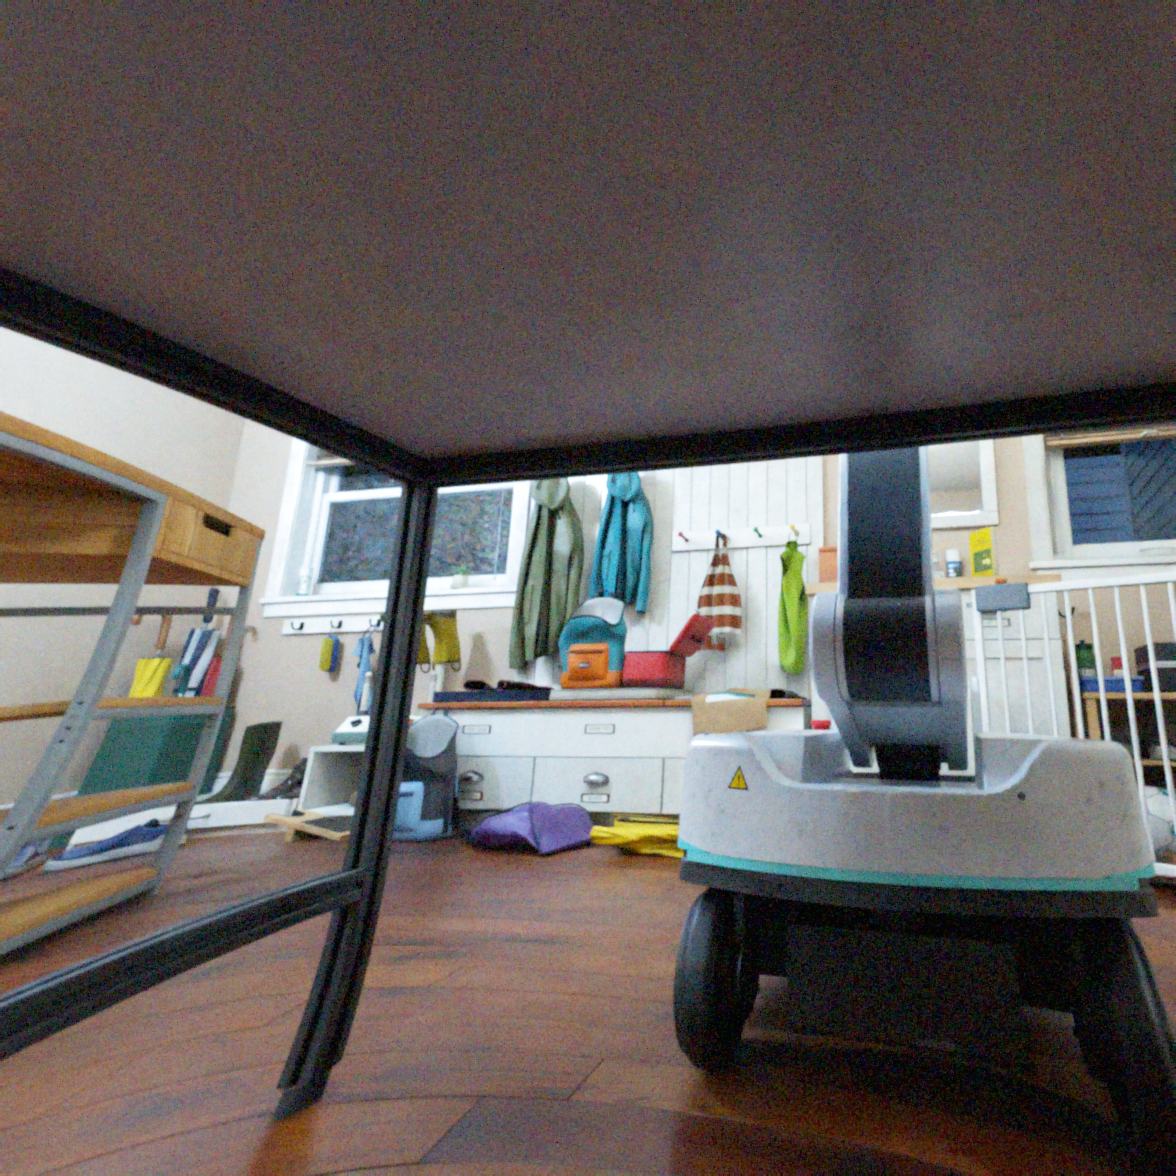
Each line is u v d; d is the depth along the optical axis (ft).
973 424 2.808
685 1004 2.641
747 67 1.393
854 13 1.300
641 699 8.313
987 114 1.500
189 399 12.128
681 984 2.669
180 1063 3.474
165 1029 3.842
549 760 8.398
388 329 2.319
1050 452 9.549
